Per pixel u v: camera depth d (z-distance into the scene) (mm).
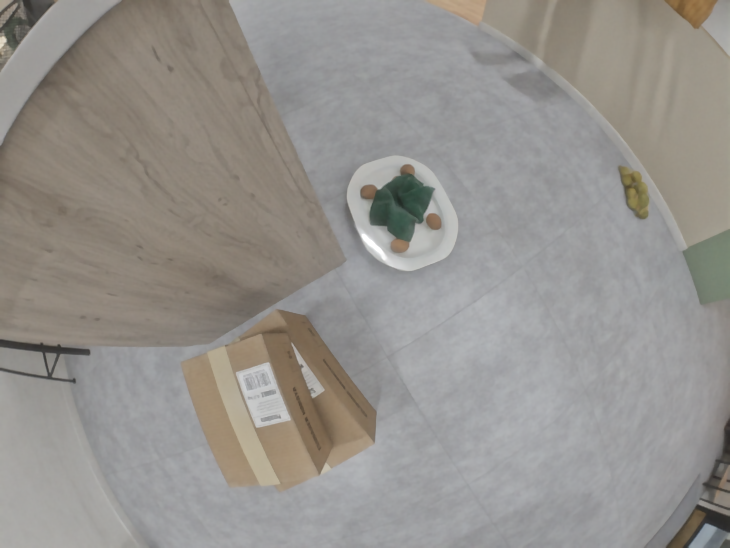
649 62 407
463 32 1231
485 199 911
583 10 517
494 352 785
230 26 129
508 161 946
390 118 1029
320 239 621
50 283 186
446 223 852
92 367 862
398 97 1062
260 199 372
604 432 647
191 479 723
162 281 385
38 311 188
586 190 895
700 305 675
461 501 661
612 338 741
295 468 382
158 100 149
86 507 422
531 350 773
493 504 641
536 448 682
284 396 418
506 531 592
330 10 1412
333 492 706
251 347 440
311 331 778
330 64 1169
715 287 533
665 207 781
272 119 254
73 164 127
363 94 1080
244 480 377
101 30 57
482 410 743
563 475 630
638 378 676
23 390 454
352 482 713
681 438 500
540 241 858
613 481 561
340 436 527
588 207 876
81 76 74
